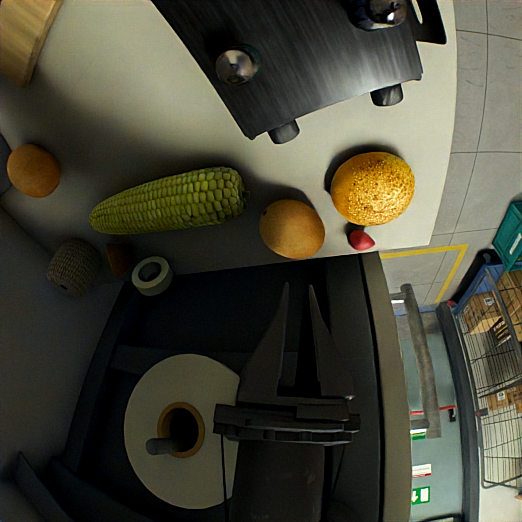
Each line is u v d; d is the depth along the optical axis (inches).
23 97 5.34
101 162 8.03
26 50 3.67
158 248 12.06
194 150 7.57
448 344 68.15
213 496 6.23
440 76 4.38
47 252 13.79
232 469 6.70
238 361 11.42
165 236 11.26
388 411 7.93
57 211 10.38
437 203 7.85
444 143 5.97
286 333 12.76
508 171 33.06
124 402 12.76
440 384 62.76
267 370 4.78
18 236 11.58
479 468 36.90
